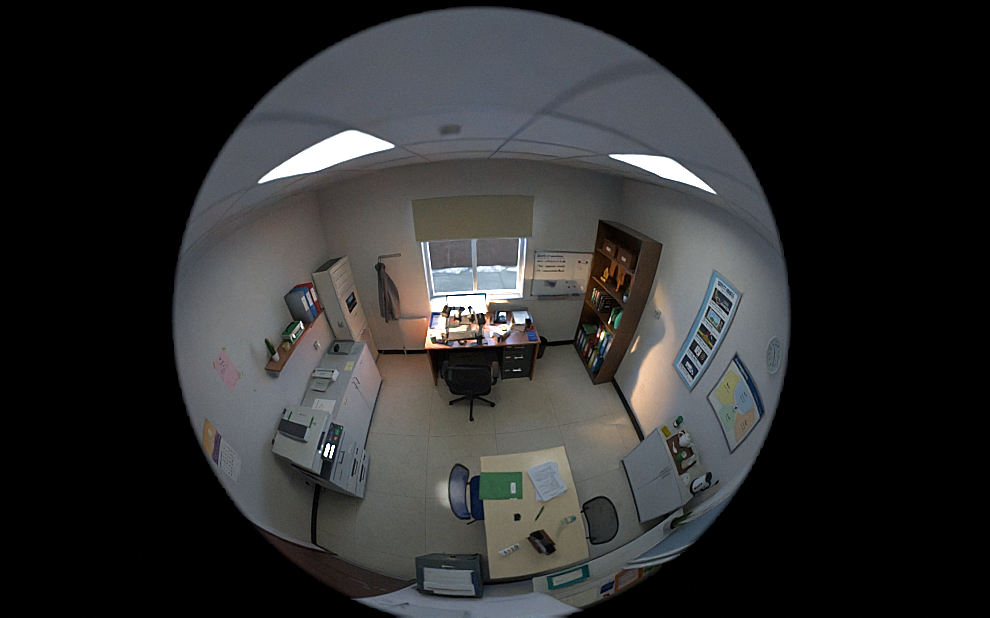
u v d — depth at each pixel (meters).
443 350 3.198
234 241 0.849
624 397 2.590
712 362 1.143
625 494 1.532
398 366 3.372
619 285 2.720
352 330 2.688
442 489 1.857
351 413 2.044
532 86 0.286
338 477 1.323
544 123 0.594
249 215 0.970
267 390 1.290
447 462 2.136
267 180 0.508
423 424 2.547
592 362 3.068
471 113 0.519
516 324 2.947
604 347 2.720
